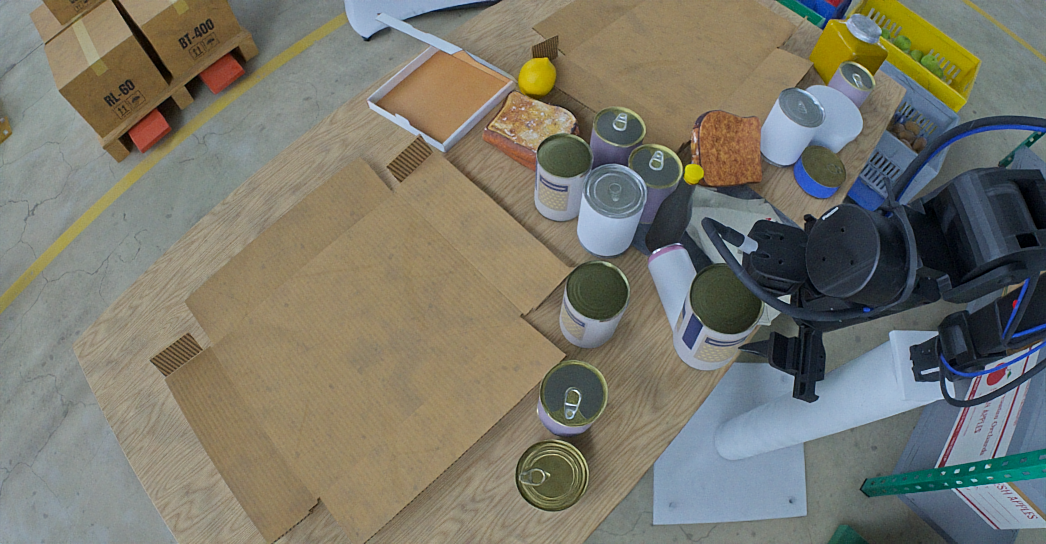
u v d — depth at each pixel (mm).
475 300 689
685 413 634
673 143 793
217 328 661
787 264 352
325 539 561
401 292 693
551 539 570
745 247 357
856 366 738
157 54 1692
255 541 554
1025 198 254
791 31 928
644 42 905
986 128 323
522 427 626
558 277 690
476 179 773
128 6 1579
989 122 318
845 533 1201
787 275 349
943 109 1458
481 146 799
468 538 569
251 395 628
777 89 848
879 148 1437
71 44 1503
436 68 870
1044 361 335
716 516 1270
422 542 566
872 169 1512
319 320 674
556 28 896
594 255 720
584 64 874
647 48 898
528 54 888
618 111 720
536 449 583
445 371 650
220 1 1718
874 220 276
